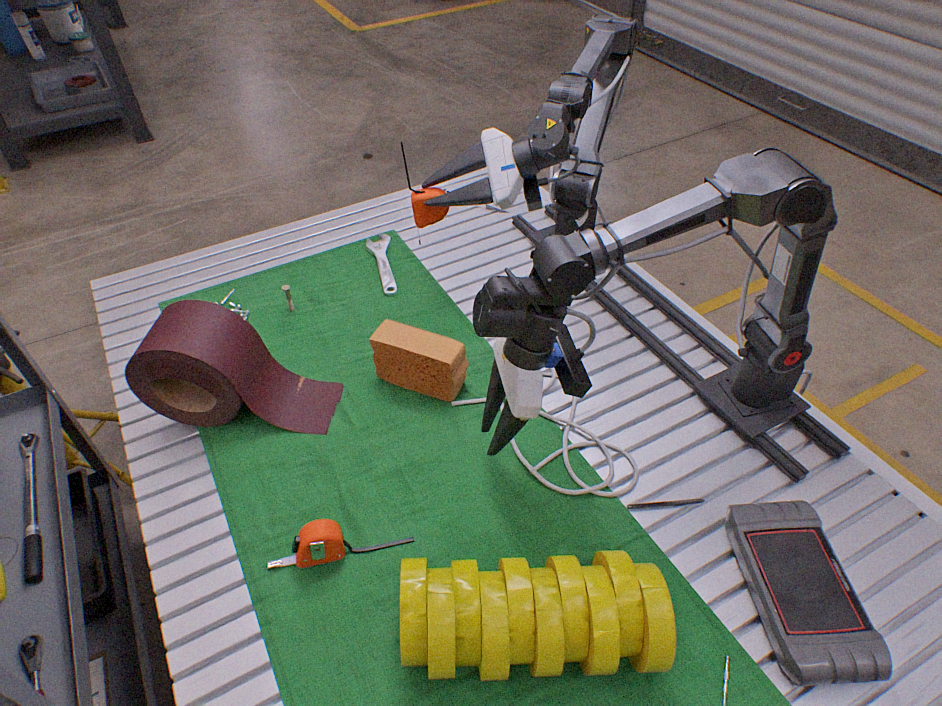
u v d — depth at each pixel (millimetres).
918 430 1952
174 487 998
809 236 793
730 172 748
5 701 774
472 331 1216
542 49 4217
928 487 1810
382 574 876
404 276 1341
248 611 858
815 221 757
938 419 1980
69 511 1247
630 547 894
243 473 1000
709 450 1008
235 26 4674
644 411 1067
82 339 2339
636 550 891
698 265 2553
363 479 985
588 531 913
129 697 1320
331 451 1025
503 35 4417
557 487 958
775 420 1014
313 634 821
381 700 765
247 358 1026
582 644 721
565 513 934
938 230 2671
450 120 3524
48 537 1221
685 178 3024
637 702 756
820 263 2537
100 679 1343
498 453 1013
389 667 790
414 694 768
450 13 4765
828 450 996
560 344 861
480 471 990
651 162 3139
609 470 981
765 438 1000
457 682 776
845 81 3083
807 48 3190
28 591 1146
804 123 3336
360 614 838
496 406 944
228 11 4913
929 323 2281
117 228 2848
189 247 2732
